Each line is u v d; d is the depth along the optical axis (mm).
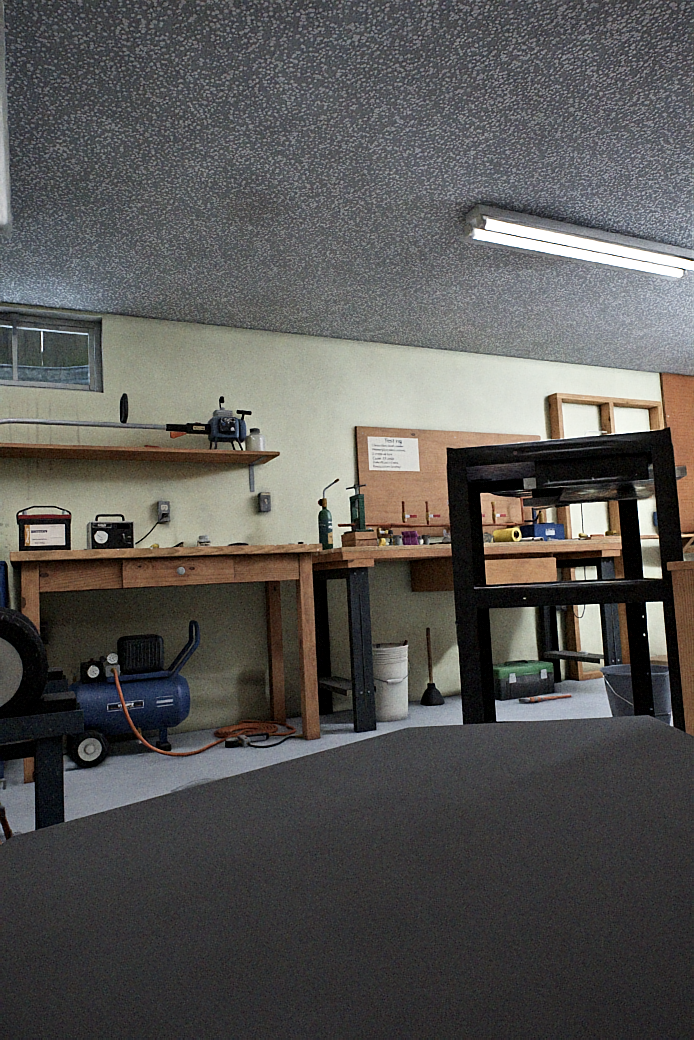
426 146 2347
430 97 2108
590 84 2088
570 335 4310
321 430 4047
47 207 2595
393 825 495
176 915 375
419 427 4327
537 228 2854
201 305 3563
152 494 3612
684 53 1981
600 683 4396
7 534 3313
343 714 3812
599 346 4553
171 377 3712
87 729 2978
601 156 2456
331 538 3732
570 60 1985
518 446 1859
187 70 1947
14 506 3337
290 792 587
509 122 2244
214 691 3645
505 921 350
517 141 2345
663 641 5008
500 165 2478
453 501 1884
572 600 1800
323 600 3932
